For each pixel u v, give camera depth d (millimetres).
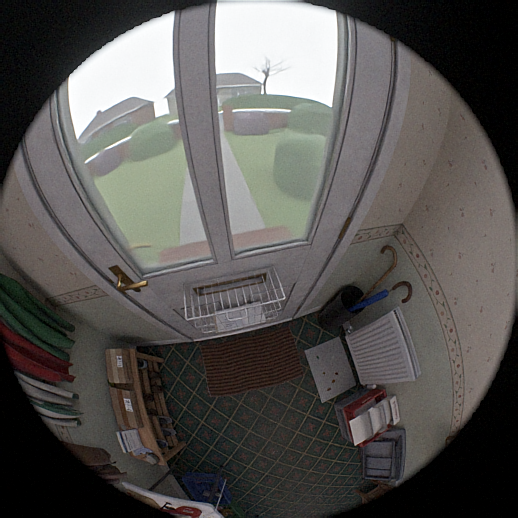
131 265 449
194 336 1231
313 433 840
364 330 949
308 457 686
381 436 528
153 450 424
